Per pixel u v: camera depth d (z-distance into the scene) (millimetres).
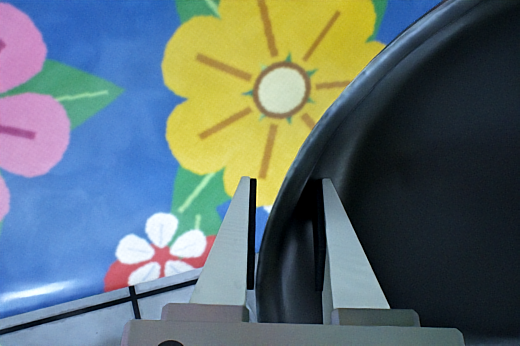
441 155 300
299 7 489
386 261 323
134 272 518
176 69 484
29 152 479
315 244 278
